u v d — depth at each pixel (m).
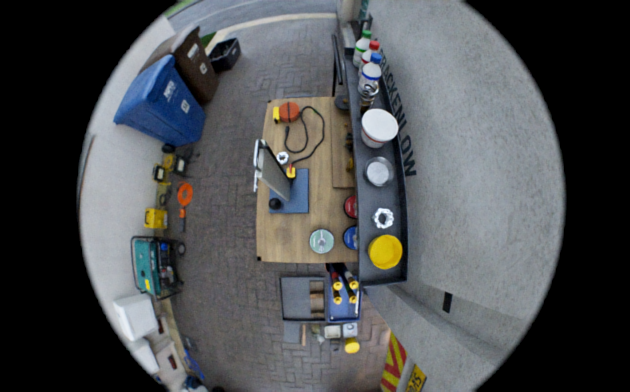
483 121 0.188
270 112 0.775
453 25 0.155
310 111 0.774
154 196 1.549
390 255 0.412
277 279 1.468
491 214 0.191
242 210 1.564
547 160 0.077
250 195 1.587
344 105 0.704
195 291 1.423
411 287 0.502
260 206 0.704
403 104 0.455
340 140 0.728
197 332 1.332
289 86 1.788
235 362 1.282
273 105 0.781
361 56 0.451
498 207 0.176
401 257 0.409
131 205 1.153
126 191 1.075
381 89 0.489
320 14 2.165
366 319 1.404
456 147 0.265
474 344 0.160
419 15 0.235
